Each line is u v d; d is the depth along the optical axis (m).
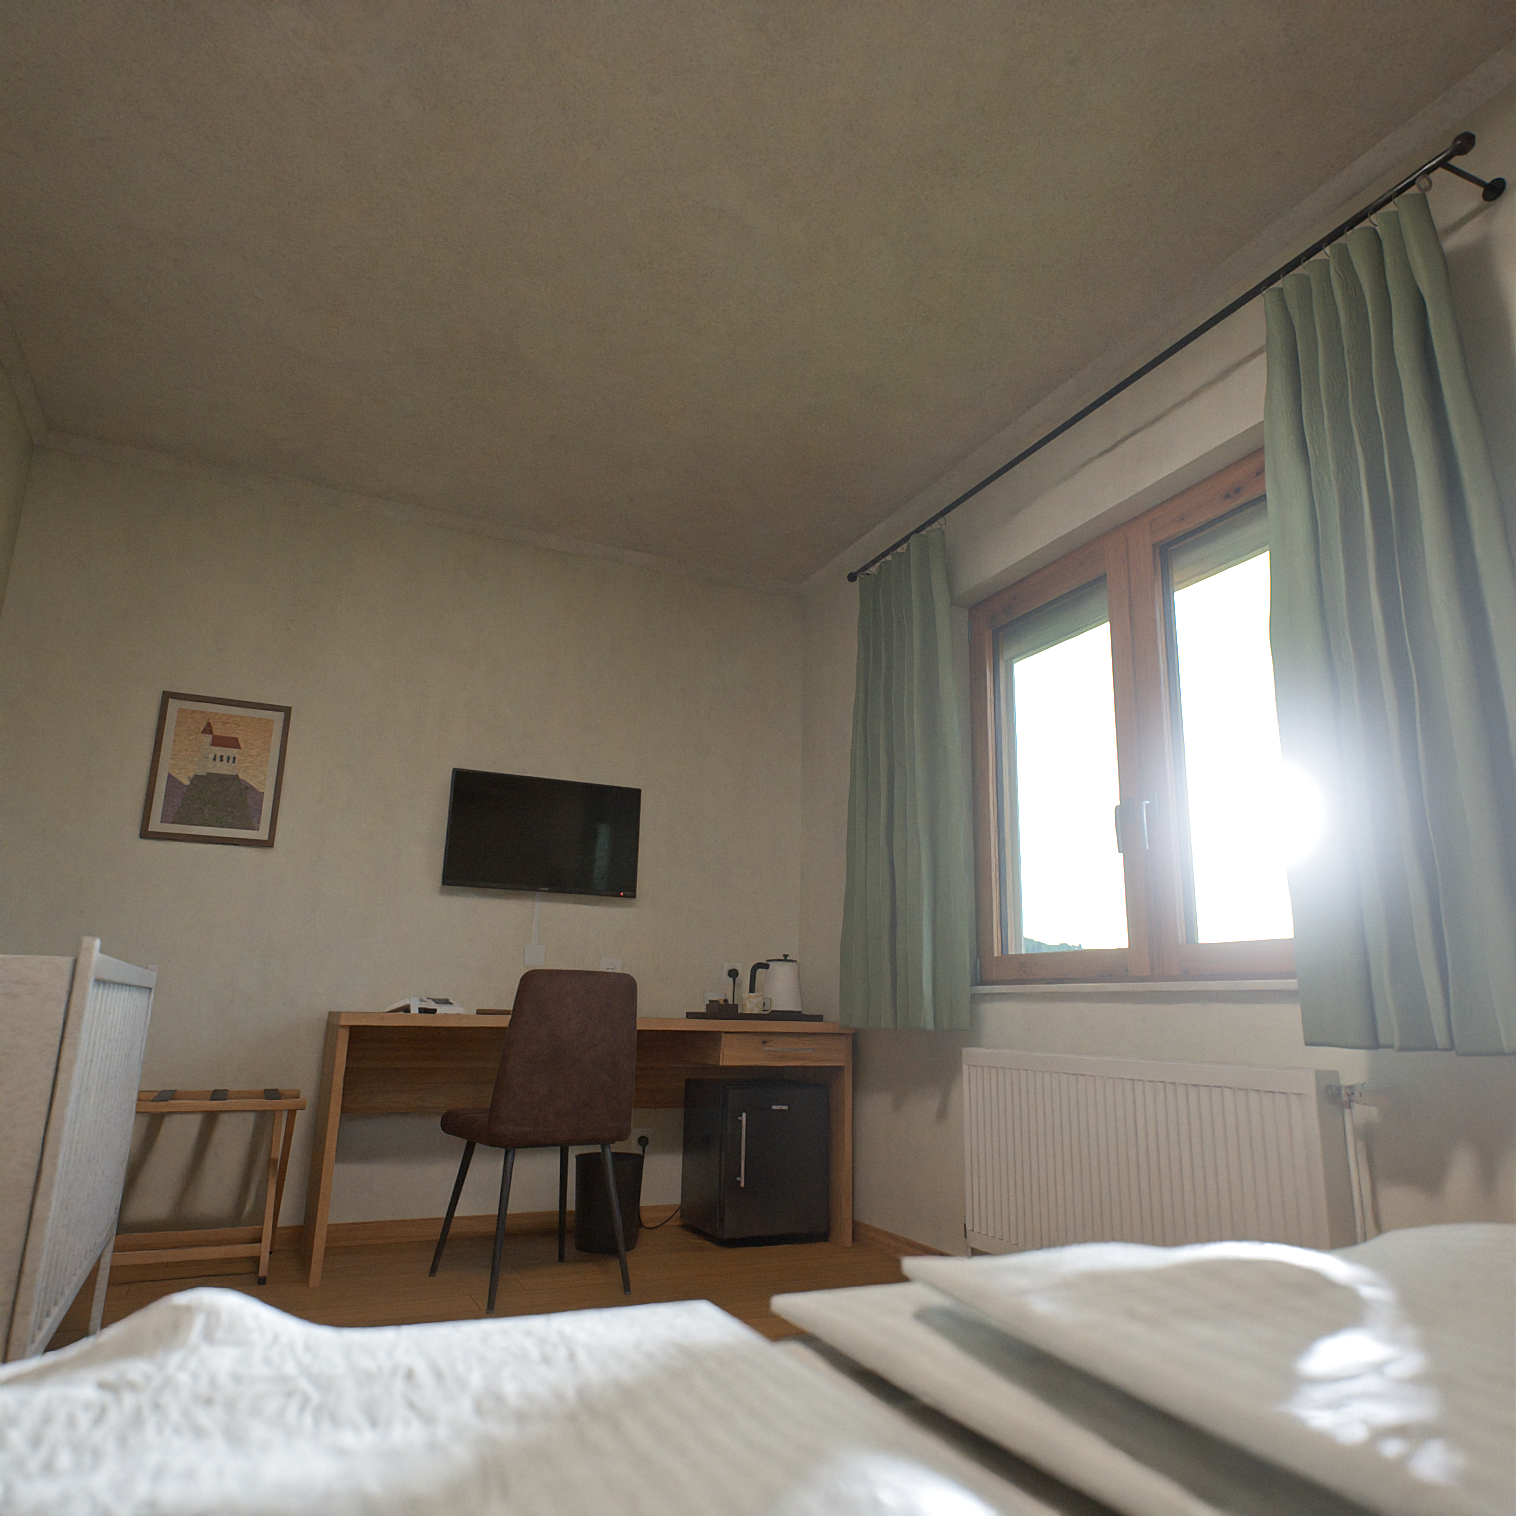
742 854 4.499
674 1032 4.144
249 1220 3.506
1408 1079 2.108
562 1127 3.061
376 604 4.077
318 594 3.996
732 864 4.470
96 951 1.617
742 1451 0.514
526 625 4.308
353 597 4.046
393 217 2.659
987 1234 3.042
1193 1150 2.423
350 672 3.986
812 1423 0.575
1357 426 2.142
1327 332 2.249
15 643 3.563
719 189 2.540
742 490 3.982
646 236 2.698
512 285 2.893
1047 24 2.109
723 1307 2.933
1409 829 1.938
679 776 4.451
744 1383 0.624
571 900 4.157
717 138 2.395
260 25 2.157
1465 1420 0.467
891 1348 0.739
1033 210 2.584
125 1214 3.374
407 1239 3.673
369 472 3.921
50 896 3.460
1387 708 2.019
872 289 2.872
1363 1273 0.659
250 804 3.747
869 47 2.165
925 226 2.642
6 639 3.555
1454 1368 0.520
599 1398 0.572
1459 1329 0.578
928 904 3.306
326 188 2.572
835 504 4.073
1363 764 2.033
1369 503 2.095
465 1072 3.815
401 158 2.476
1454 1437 0.456
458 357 3.217
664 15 2.108
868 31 2.131
